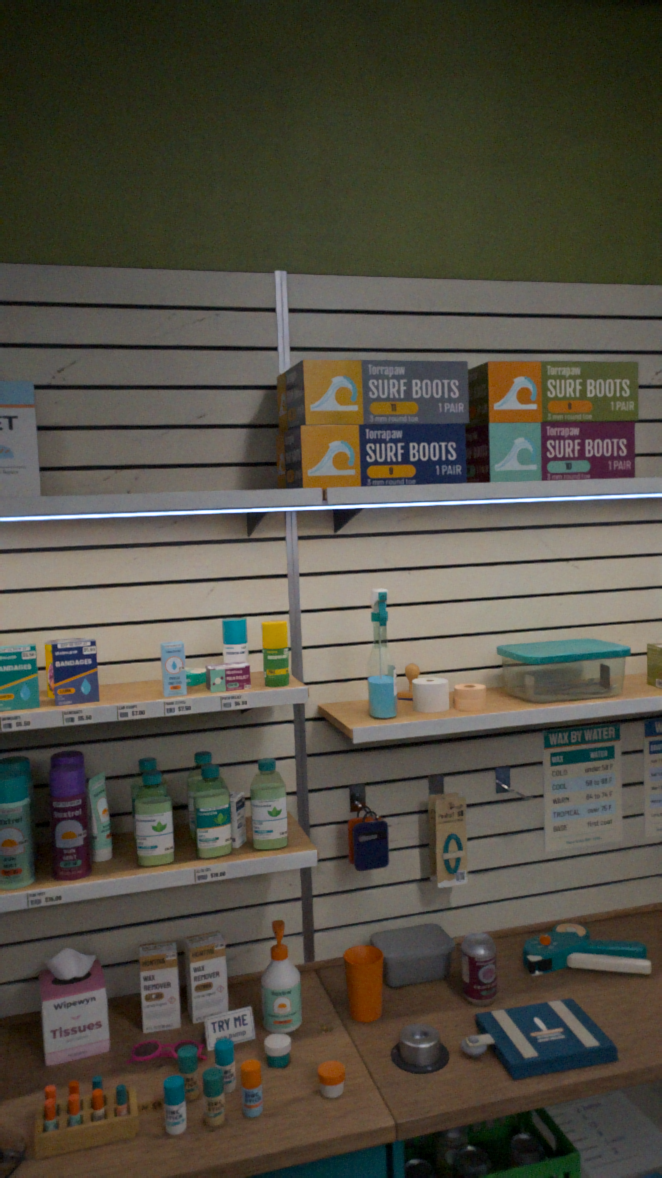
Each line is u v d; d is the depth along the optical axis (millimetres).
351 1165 1449
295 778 1894
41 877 1592
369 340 1870
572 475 1766
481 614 1982
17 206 1689
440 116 1896
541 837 2062
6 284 1676
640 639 2095
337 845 1930
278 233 1823
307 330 1833
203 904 1861
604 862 2111
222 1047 1531
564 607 2036
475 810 2012
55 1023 1628
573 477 1767
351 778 1928
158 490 1776
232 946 1890
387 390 1652
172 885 1593
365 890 1959
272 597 1853
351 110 1845
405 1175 1683
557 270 1992
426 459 1683
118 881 1567
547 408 1741
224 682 1650
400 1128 1447
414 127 1882
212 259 1791
